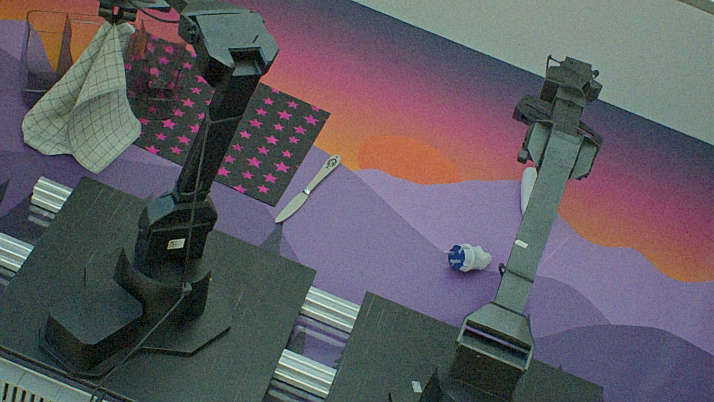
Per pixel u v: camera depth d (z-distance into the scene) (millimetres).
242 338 2178
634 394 2383
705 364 2488
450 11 2998
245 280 2272
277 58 2808
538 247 2123
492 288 2481
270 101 2697
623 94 2999
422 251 2502
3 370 2062
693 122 2994
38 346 2057
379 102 2794
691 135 3009
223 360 2134
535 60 3008
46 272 2167
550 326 2450
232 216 2434
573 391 2291
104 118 2457
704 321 2574
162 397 2050
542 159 2154
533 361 2316
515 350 2097
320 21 2946
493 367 2085
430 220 2571
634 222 2734
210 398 2073
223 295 2220
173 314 2123
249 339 2180
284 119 2668
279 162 2571
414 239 2520
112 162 2451
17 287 2128
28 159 2399
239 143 2580
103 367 2048
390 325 2287
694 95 2965
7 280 2187
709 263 2704
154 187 2434
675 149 2958
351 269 2418
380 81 2847
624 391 2382
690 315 2575
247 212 2452
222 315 2188
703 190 2877
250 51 1902
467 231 2577
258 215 2454
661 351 2481
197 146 1958
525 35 2986
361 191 2578
